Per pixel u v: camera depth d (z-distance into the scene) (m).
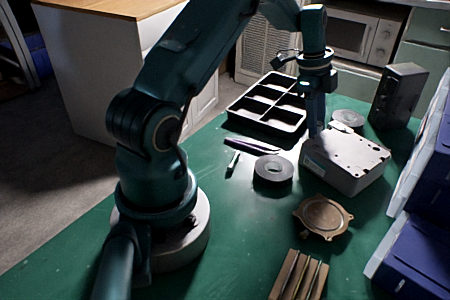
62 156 1.796
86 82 1.647
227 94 2.424
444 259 0.416
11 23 2.067
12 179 1.639
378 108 0.729
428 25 1.459
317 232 0.487
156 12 1.400
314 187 0.587
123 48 1.412
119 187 0.432
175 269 0.445
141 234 0.388
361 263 0.466
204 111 2.147
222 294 0.424
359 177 0.539
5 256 1.294
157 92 0.346
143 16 1.329
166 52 0.358
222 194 0.566
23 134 1.947
